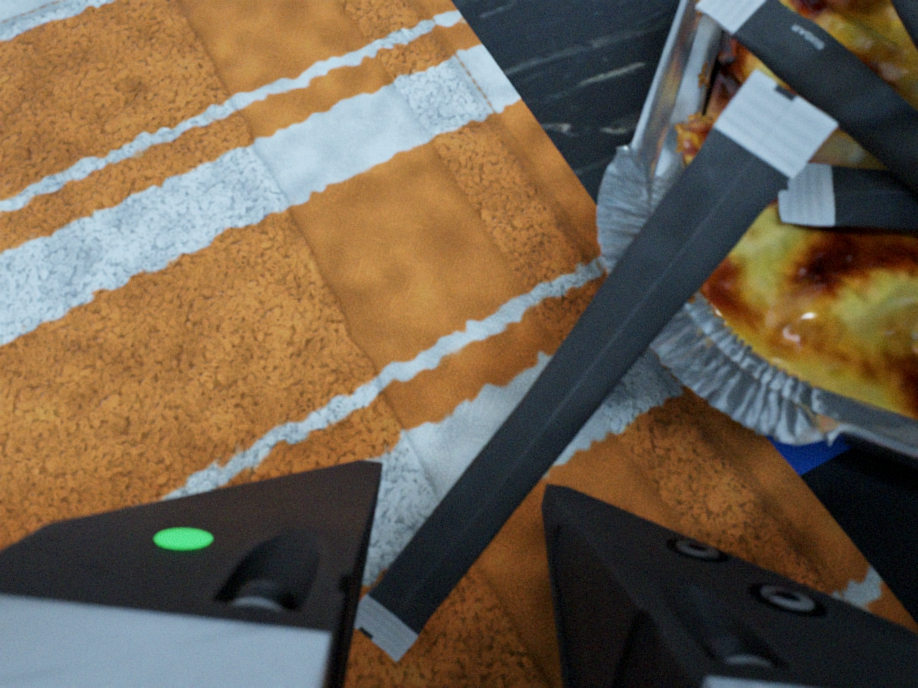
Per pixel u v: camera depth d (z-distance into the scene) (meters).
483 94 0.172
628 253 0.089
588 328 0.091
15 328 0.142
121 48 0.173
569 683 0.086
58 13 0.177
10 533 0.126
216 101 0.168
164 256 0.150
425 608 0.111
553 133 0.173
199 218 0.154
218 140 0.163
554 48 0.185
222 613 0.053
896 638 0.068
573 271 0.152
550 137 0.172
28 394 0.136
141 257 0.150
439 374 0.141
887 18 0.142
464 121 0.168
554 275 0.152
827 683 0.056
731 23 0.109
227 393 0.138
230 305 0.146
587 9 0.191
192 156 0.161
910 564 0.133
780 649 0.061
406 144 0.165
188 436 0.134
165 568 0.060
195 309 0.145
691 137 0.117
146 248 0.151
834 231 0.118
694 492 0.133
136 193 0.156
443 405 0.139
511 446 0.098
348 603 0.067
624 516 0.101
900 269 0.113
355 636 0.121
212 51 0.174
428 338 0.144
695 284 0.087
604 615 0.076
